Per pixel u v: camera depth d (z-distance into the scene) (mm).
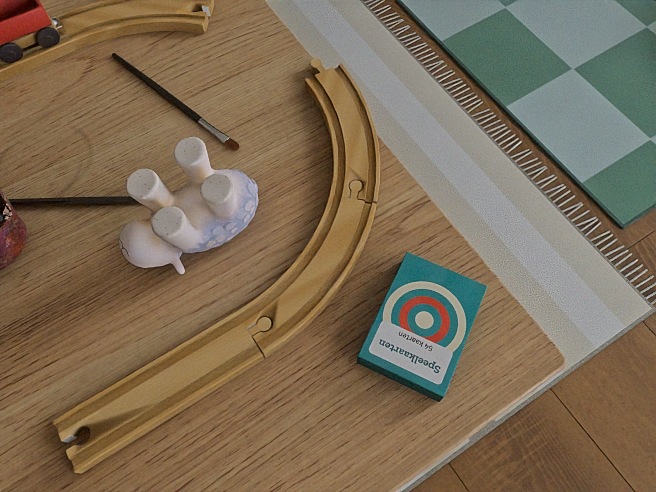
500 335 430
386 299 423
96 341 430
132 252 410
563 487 785
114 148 507
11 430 403
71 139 511
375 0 1195
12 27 510
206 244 428
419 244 464
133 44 561
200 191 389
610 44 1129
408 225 472
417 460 392
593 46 1127
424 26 1155
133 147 507
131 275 453
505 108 1063
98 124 518
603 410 829
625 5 1175
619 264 930
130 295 446
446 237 467
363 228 461
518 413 828
